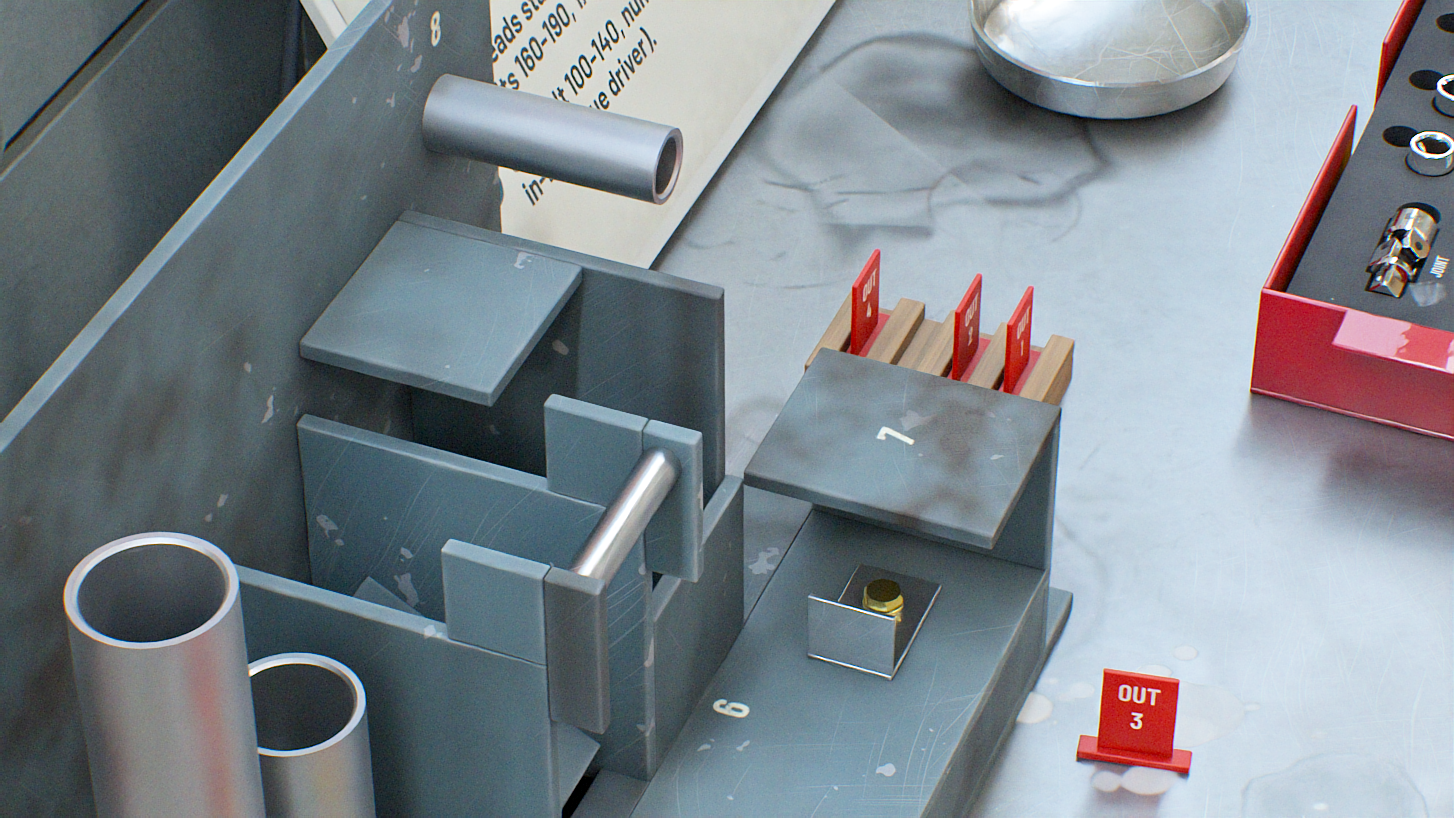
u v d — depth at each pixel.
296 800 0.999
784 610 1.180
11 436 0.929
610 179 1.106
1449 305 1.318
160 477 1.012
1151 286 1.384
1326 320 1.303
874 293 1.328
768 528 1.210
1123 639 1.236
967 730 1.141
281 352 1.066
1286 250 1.324
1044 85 1.451
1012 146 1.453
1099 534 1.277
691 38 1.423
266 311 1.050
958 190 1.430
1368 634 1.238
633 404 1.129
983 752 1.171
